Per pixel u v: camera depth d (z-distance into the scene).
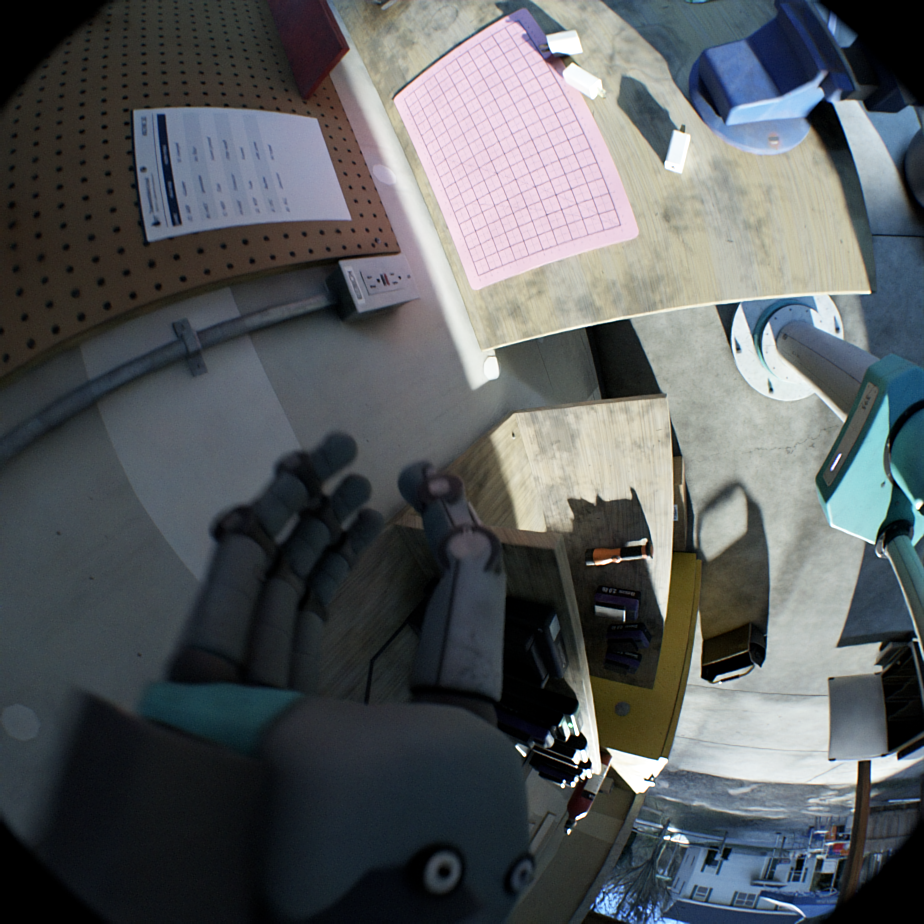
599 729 0.890
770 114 0.116
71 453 0.143
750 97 0.107
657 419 0.478
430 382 0.486
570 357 0.988
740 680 1.612
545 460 0.659
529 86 0.262
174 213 0.172
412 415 0.457
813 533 0.961
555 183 0.347
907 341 0.394
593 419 0.550
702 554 1.418
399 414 0.438
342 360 0.367
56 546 0.127
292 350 0.315
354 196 0.334
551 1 0.143
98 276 0.132
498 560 0.078
